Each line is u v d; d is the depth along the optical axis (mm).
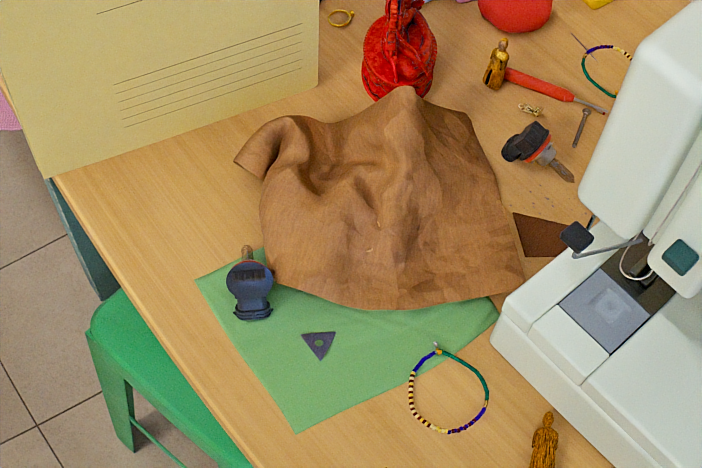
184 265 589
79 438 1150
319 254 558
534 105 702
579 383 460
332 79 721
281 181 597
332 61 736
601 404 448
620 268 504
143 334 836
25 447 1128
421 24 706
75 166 644
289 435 496
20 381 1213
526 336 494
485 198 632
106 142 642
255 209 626
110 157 656
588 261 510
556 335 473
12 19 525
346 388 521
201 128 680
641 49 357
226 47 634
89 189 633
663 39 356
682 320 474
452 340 547
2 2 513
